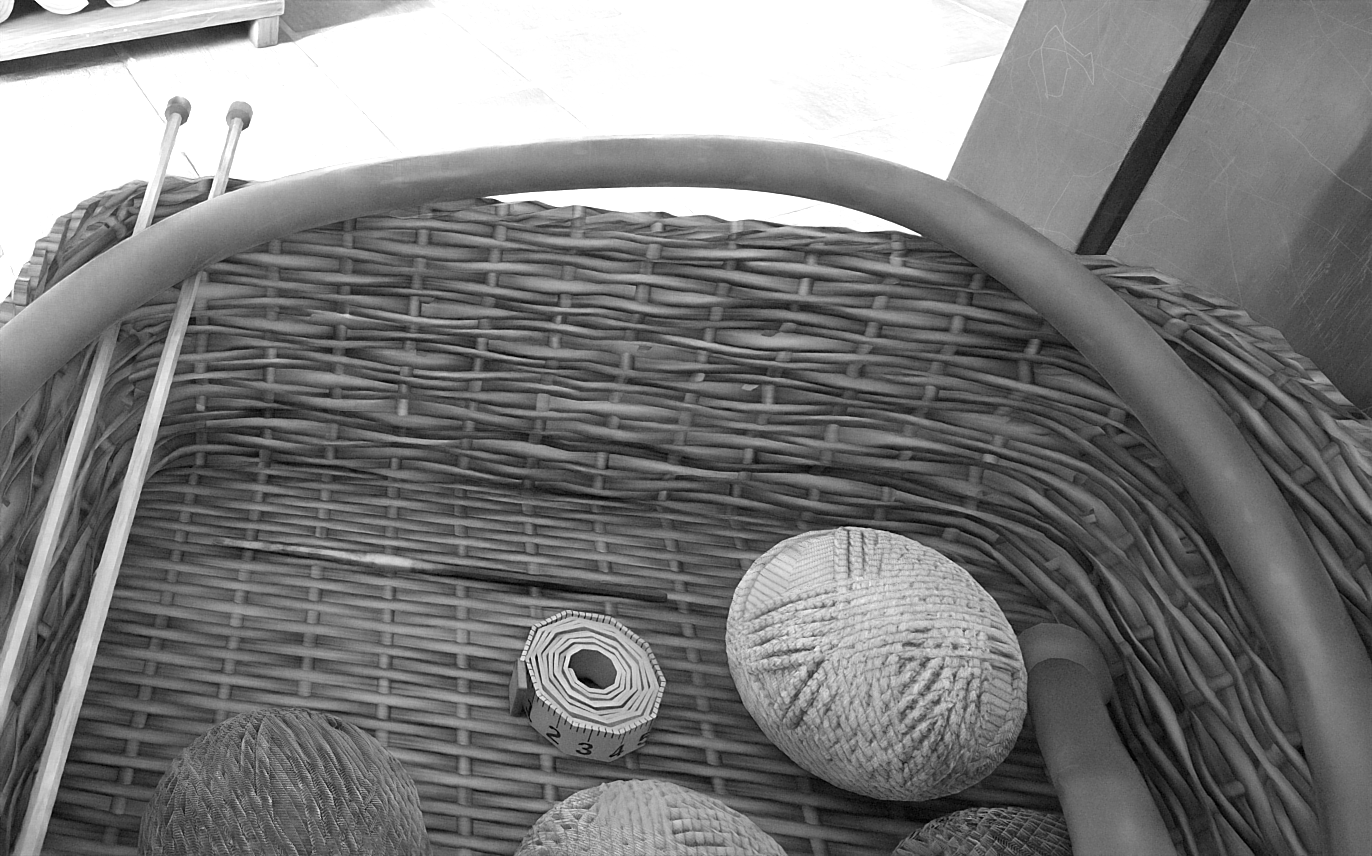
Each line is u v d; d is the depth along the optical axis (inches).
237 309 15.49
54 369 11.14
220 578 14.99
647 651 13.44
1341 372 16.18
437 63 64.75
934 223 13.34
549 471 16.15
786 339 14.60
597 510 15.96
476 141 57.95
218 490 16.20
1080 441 14.14
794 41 67.29
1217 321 12.75
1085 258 13.49
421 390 15.71
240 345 15.77
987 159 20.13
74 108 60.38
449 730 13.29
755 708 12.40
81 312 11.32
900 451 15.06
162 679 13.80
